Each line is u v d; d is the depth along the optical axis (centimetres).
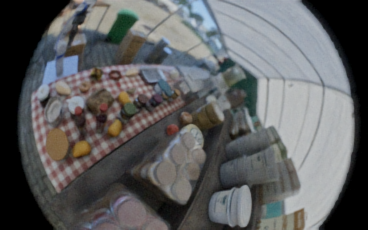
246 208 28.2
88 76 43.4
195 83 103.1
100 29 119.1
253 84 566.8
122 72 67.2
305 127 118.5
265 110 449.2
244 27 123.3
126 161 34.4
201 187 36.4
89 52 95.3
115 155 32.0
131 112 49.2
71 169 24.0
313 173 63.7
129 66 74.7
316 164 63.0
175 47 415.7
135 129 61.3
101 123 34.6
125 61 151.0
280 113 264.3
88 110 40.6
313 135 88.5
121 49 125.3
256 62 284.0
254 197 39.8
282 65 147.3
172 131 52.8
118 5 201.7
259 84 540.8
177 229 20.8
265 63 236.3
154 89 87.9
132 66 77.5
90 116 40.9
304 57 57.6
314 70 50.3
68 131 28.3
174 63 320.8
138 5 404.3
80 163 29.2
